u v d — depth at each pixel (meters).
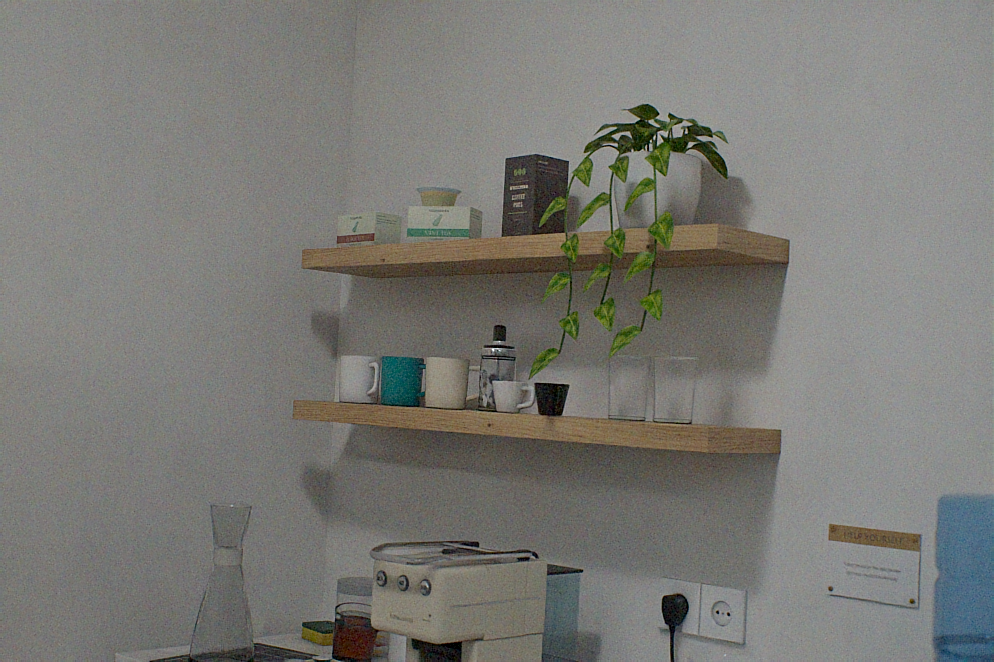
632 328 2.002
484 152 2.608
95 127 2.469
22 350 2.371
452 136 2.674
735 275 2.181
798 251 2.102
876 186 2.015
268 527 2.755
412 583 2.019
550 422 2.174
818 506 2.046
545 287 2.471
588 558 2.355
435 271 2.577
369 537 2.766
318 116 2.840
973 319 1.895
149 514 2.556
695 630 2.176
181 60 2.599
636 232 2.077
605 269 2.041
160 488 2.572
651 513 2.266
